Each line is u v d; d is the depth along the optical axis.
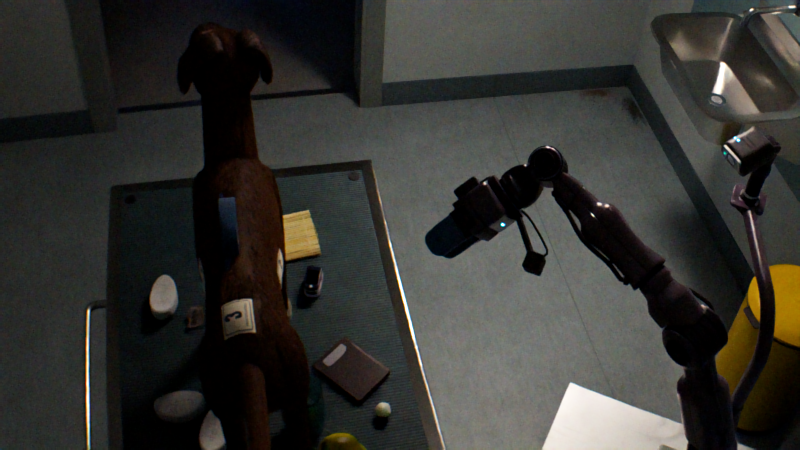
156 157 2.861
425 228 2.930
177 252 1.611
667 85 3.425
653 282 1.139
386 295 1.669
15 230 2.460
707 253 3.133
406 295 2.708
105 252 2.513
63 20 2.539
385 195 2.998
